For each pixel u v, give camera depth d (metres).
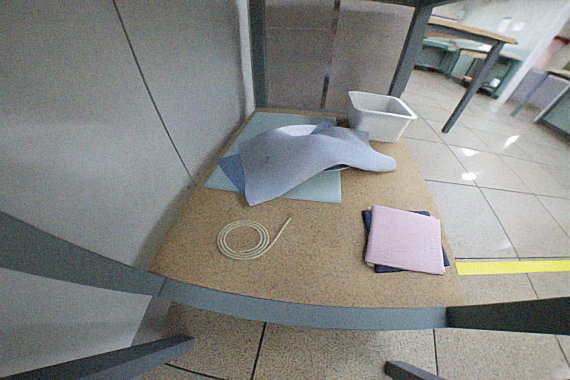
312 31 0.582
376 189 0.413
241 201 0.387
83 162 0.204
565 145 1.249
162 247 0.304
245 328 0.385
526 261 0.458
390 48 0.582
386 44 0.572
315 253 0.305
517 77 1.942
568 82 1.746
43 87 0.131
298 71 0.738
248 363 0.318
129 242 0.301
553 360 0.231
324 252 0.306
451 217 0.631
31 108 0.127
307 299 0.247
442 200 0.697
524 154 1.024
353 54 0.635
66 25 0.124
